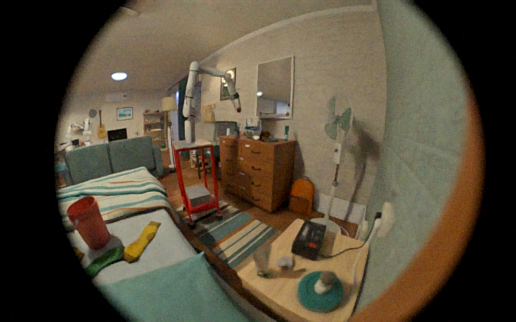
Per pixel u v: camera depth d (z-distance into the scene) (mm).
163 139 4401
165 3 677
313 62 1310
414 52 227
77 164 956
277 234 1290
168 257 397
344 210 1442
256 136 1577
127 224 487
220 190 2092
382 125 1066
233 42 1854
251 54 1759
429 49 136
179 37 1435
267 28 1465
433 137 181
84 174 1070
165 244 453
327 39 1136
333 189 1179
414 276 58
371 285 257
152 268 328
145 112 3723
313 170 1603
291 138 1691
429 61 154
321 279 284
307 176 1665
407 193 288
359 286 314
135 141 1764
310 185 1530
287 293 328
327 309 241
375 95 1039
